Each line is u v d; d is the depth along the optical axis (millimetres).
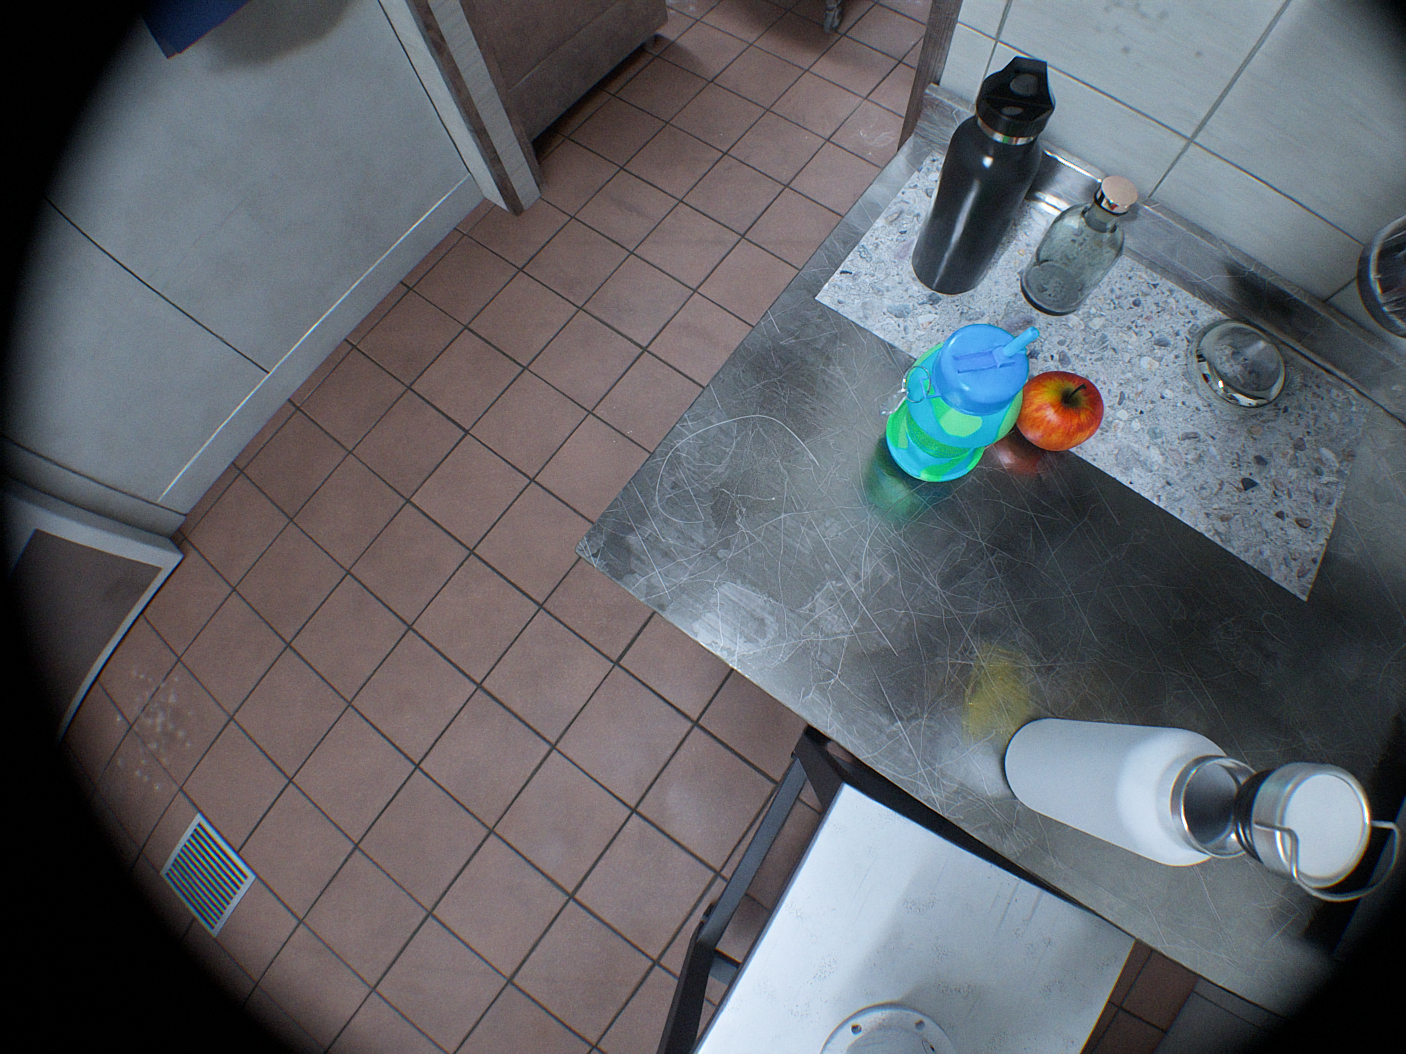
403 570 1433
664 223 1750
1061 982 539
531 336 1632
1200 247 626
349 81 1252
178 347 1243
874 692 534
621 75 1936
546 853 1250
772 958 548
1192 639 548
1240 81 496
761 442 605
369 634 1386
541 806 1280
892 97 1915
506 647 1383
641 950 1194
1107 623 553
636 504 584
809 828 1274
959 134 510
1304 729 521
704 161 1823
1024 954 548
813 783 777
